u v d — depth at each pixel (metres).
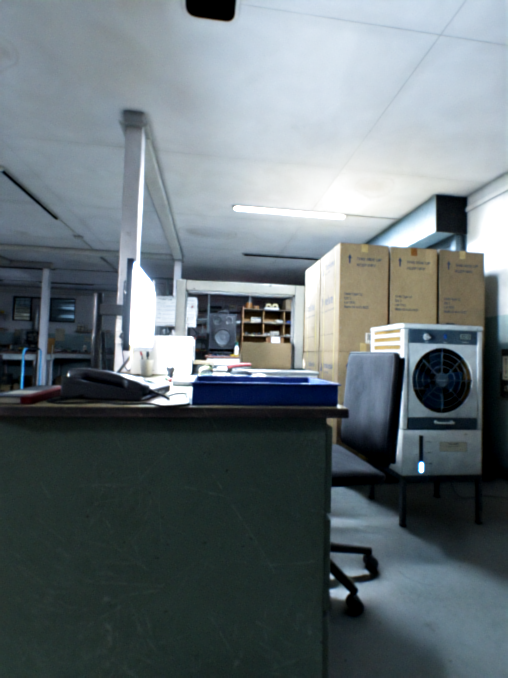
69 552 0.756
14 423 0.751
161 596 0.777
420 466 1.964
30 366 8.754
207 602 0.789
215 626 0.790
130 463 0.779
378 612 1.288
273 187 3.223
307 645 0.815
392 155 2.662
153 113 2.261
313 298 3.315
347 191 3.263
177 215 3.946
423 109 2.161
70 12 1.595
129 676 0.762
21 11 1.596
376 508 2.173
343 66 1.856
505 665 1.081
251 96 2.089
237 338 6.458
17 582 0.740
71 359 8.886
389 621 1.246
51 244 5.175
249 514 0.809
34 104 2.205
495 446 2.888
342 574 1.348
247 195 3.401
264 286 2.840
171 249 4.996
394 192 3.257
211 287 2.784
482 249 3.095
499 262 2.909
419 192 3.243
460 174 2.908
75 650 0.750
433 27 1.624
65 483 0.760
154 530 0.780
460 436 2.007
